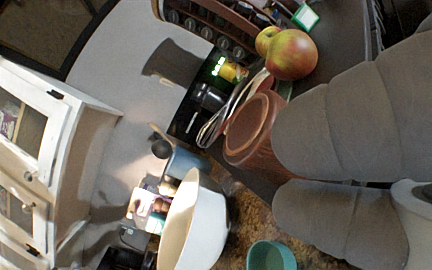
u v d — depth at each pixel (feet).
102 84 1.577
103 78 1.570
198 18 0.955
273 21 0.989
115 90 1.647
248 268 0.395
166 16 0.982
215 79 1.726
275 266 0.380
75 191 1.182
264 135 0.252
